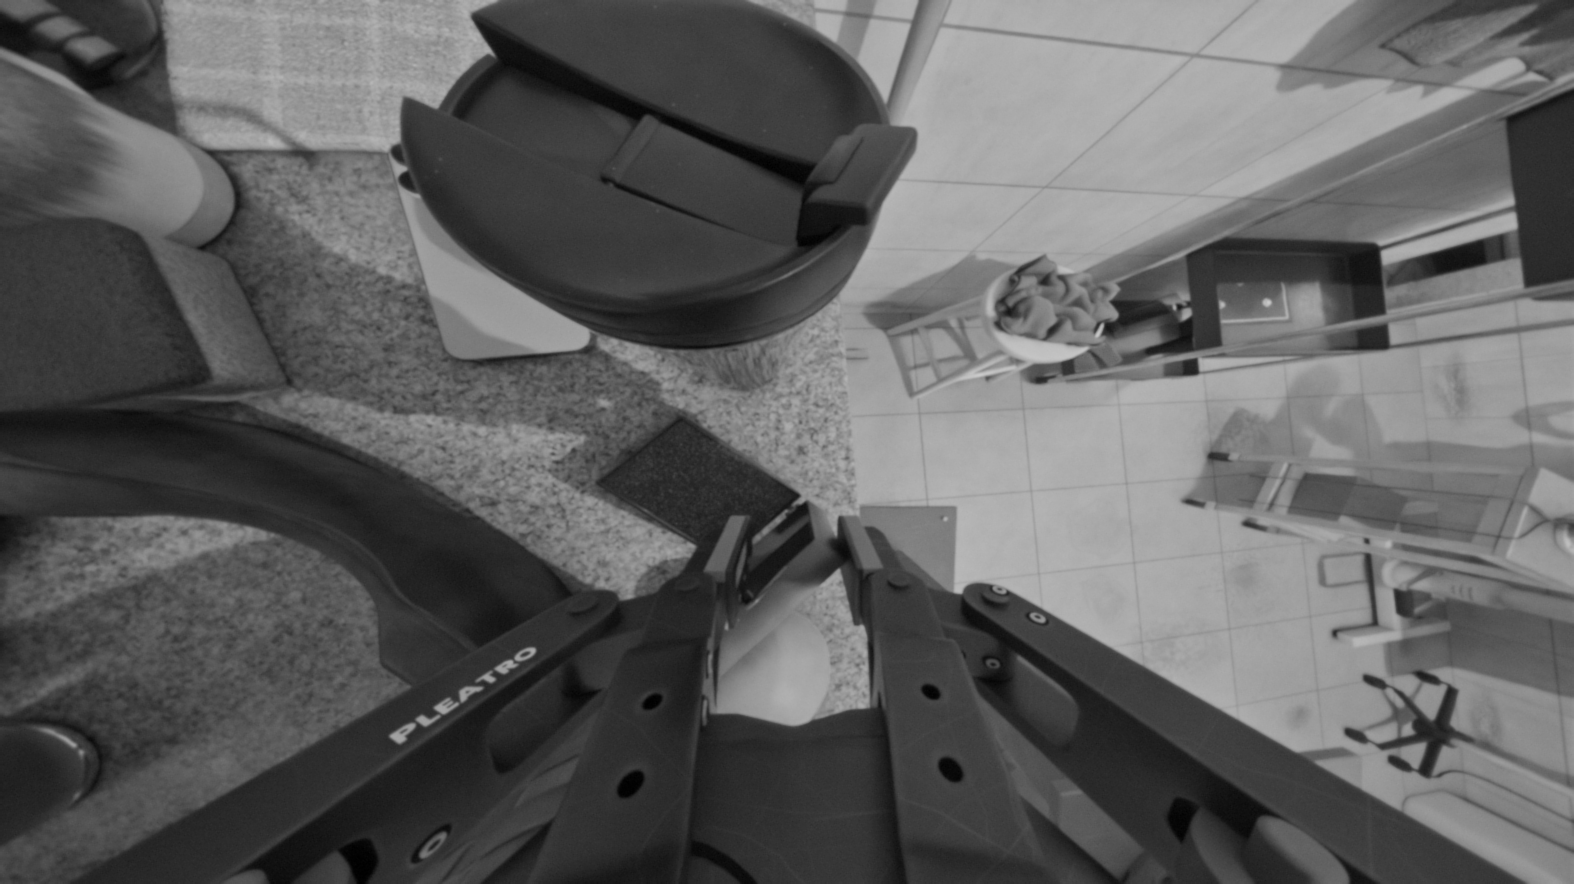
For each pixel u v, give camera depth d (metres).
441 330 0.170
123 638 0.158
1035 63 0.369
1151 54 0.366
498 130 0.051
